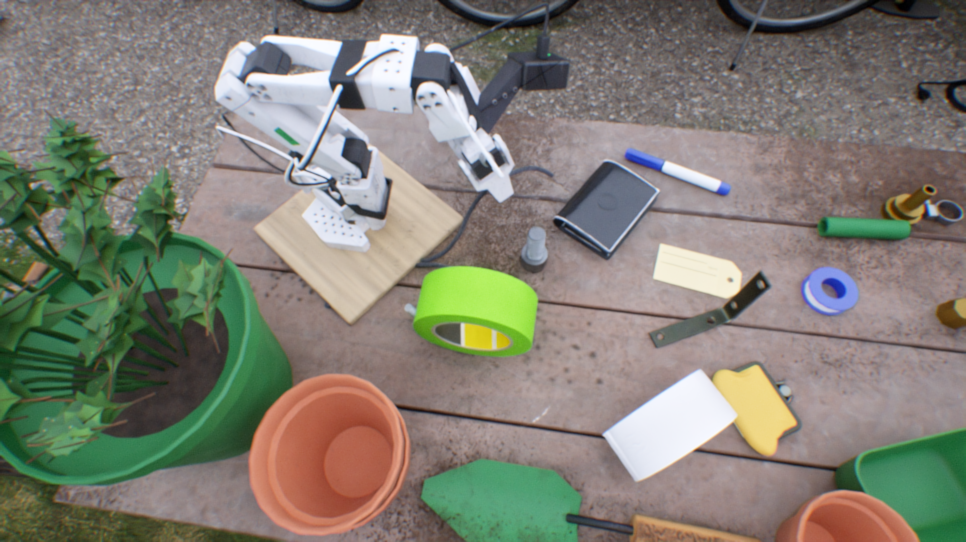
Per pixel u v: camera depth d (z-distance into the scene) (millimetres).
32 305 254
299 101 399
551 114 1814
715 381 518
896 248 588
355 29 2046
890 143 1704
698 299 570
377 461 474
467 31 2016
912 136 1713
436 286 470
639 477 436
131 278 403
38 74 2002
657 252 597
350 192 509
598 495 486
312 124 474
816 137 1726
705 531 446
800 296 567
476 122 421
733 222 611
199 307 312
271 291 594
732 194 628
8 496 1322
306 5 2066
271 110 419
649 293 575
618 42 1958
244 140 695
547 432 513
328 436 474
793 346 542
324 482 461
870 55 1880
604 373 537
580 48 1952
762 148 656
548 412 522
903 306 557
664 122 1779
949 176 627
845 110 1772
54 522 1291
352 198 519
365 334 566
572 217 593
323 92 389
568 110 1819
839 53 1890
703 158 653
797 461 493
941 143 1696
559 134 679
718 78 1859
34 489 1327
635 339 552
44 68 2016
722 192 620
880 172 632
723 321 553
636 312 568
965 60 1851
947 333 542
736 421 502
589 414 520
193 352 426
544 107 1830
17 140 1856
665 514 477
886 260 582
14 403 258
